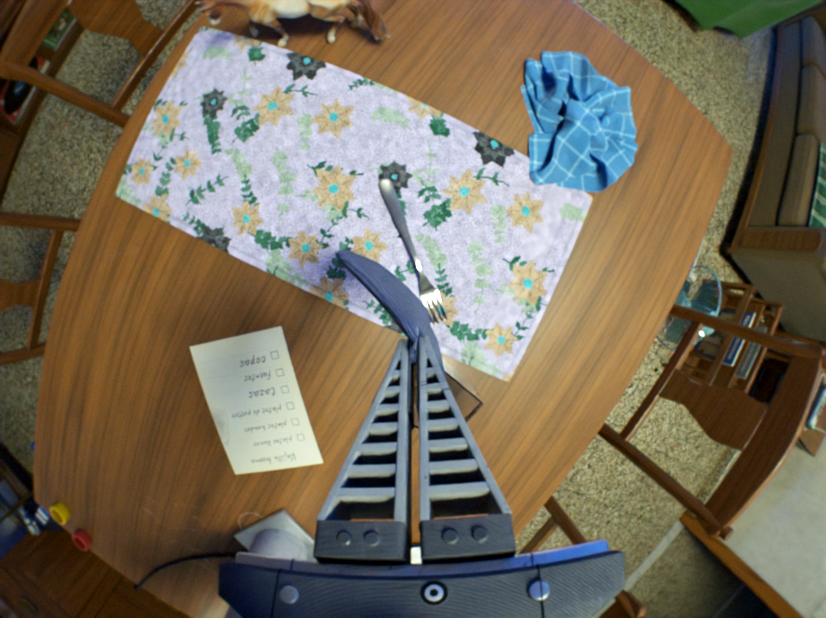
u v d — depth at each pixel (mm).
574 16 486
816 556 690
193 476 530
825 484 856
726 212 1358
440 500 115
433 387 150
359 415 538
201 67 448
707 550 1655
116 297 484
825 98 897
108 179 459
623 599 523
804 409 428
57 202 1110
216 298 500
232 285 500
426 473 119
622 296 550
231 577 88
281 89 466
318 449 540
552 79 468
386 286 221
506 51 488
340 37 466
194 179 472
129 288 485
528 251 524
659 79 510
